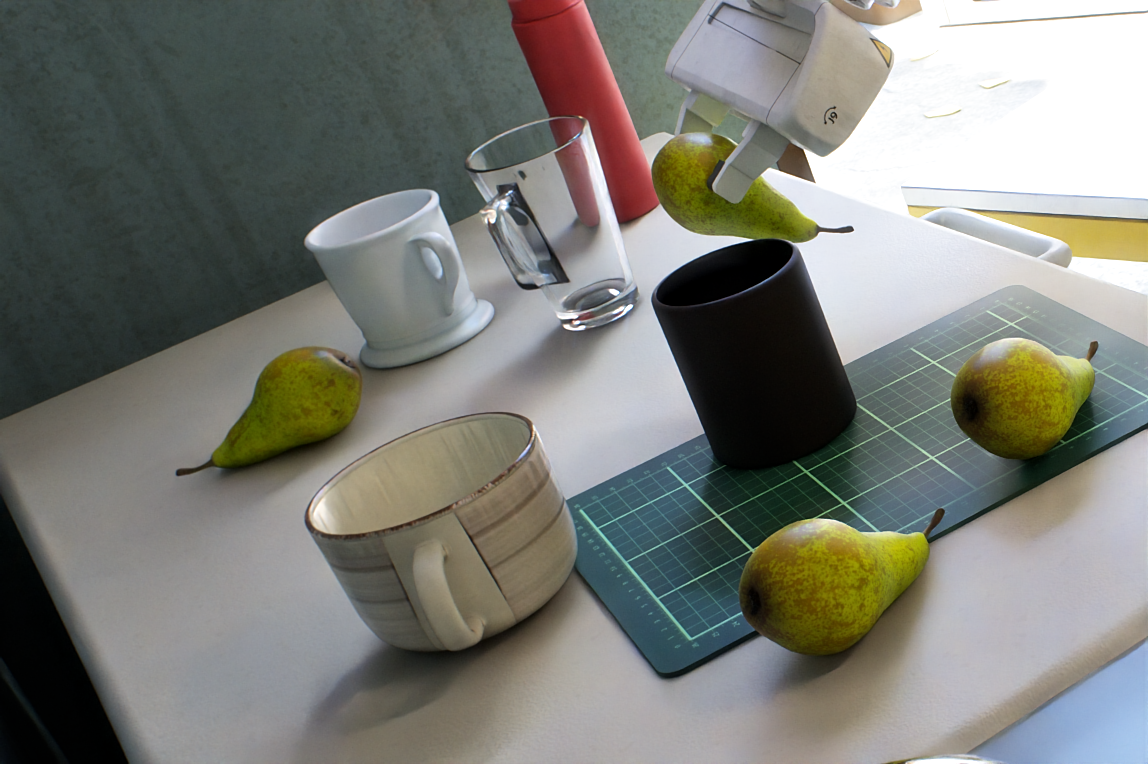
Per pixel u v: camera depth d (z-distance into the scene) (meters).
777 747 0.798
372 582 0.912
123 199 1.528
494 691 0.904
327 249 1.284
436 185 1.644
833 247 1.289
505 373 1.255
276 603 1.052
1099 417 0.965
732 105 1.125
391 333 1.315
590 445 1.118
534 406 1.193
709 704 0.841
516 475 0.919
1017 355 0.920
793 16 1.105
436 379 1.280
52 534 1.226
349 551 0.905
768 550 0.823
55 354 1.530
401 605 0.915
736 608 0.901
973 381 0.915
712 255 1.044
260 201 1.577
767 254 1.041
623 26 1.694
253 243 1.582
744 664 0.862
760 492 0.998
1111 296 1.094
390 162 1.621
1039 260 1.173
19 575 1.556
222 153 1.555
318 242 1.322
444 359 1.309
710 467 1.041
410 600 0.913
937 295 1.168
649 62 1.714
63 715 1.598
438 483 1.000
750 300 0.979
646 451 1.089
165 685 1.004
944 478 0.955
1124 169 1.360
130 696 1.005
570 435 1.139
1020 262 1.176
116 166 1.520
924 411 1.027
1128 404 0.968
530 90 1.666
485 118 1.652
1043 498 0.915
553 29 1.393
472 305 1.344
